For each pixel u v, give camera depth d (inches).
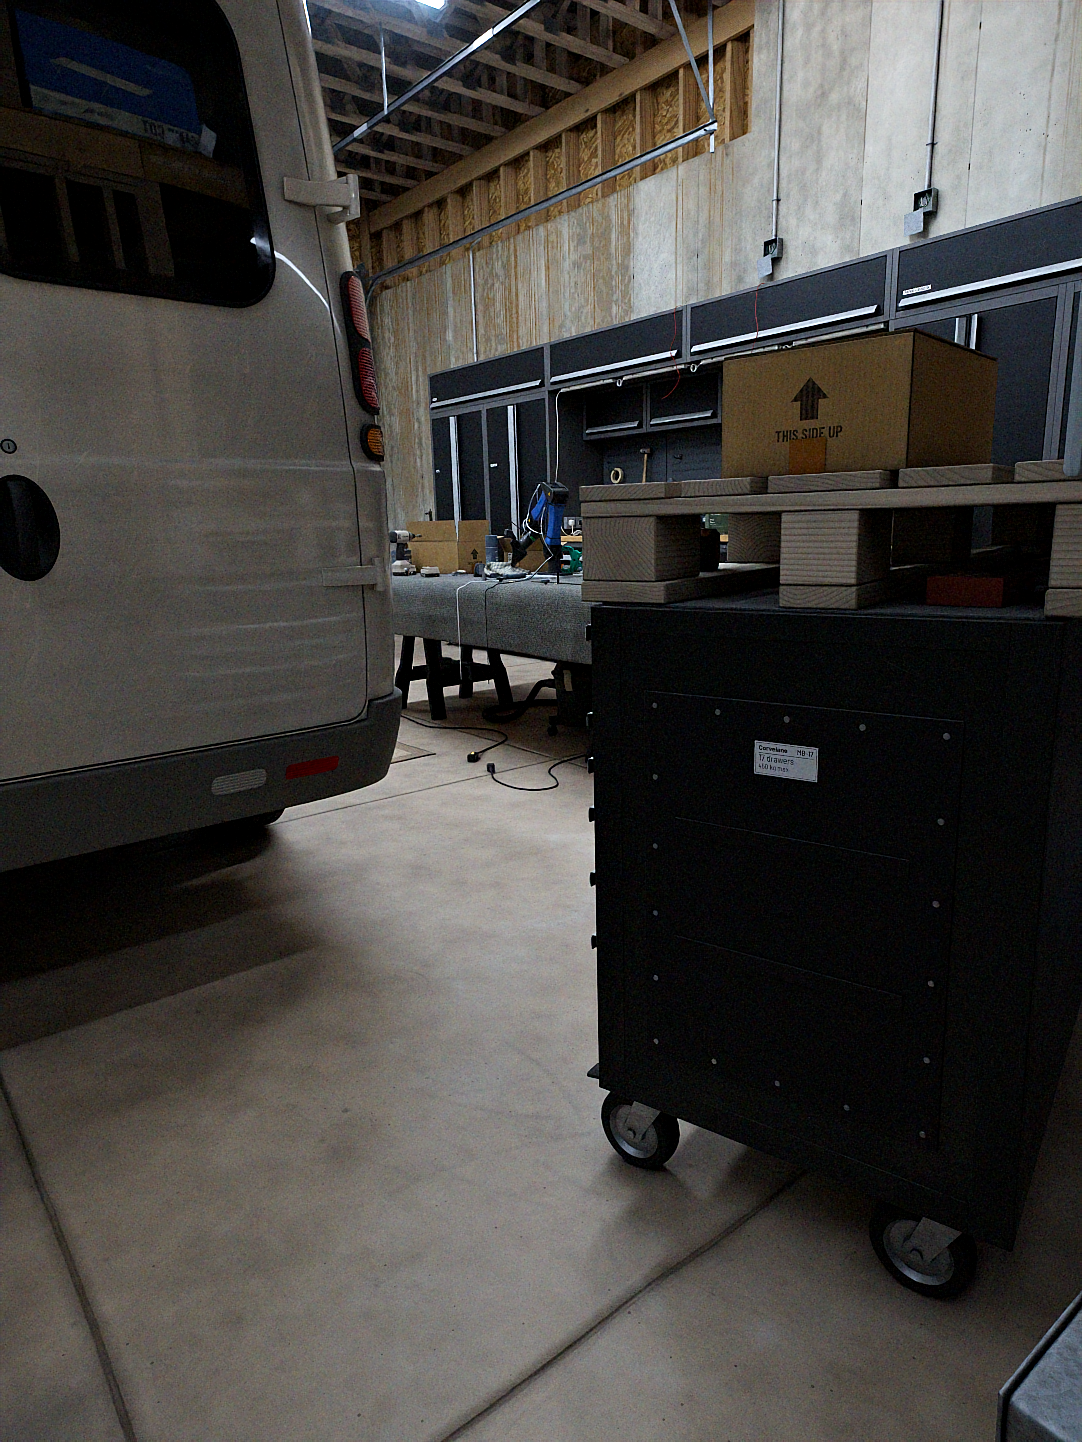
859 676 43.92
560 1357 47.47
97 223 133.56
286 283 79.76
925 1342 47.92
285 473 81.03
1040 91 172.88
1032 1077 45.55
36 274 67.74
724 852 49.78
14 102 134.89
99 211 131.57
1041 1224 55.52
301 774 85.12
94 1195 59.95
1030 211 155.25
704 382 230.26
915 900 44.22
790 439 46.02
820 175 209.43
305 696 85.12
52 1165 62.91
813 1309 49.94
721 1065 52.49
